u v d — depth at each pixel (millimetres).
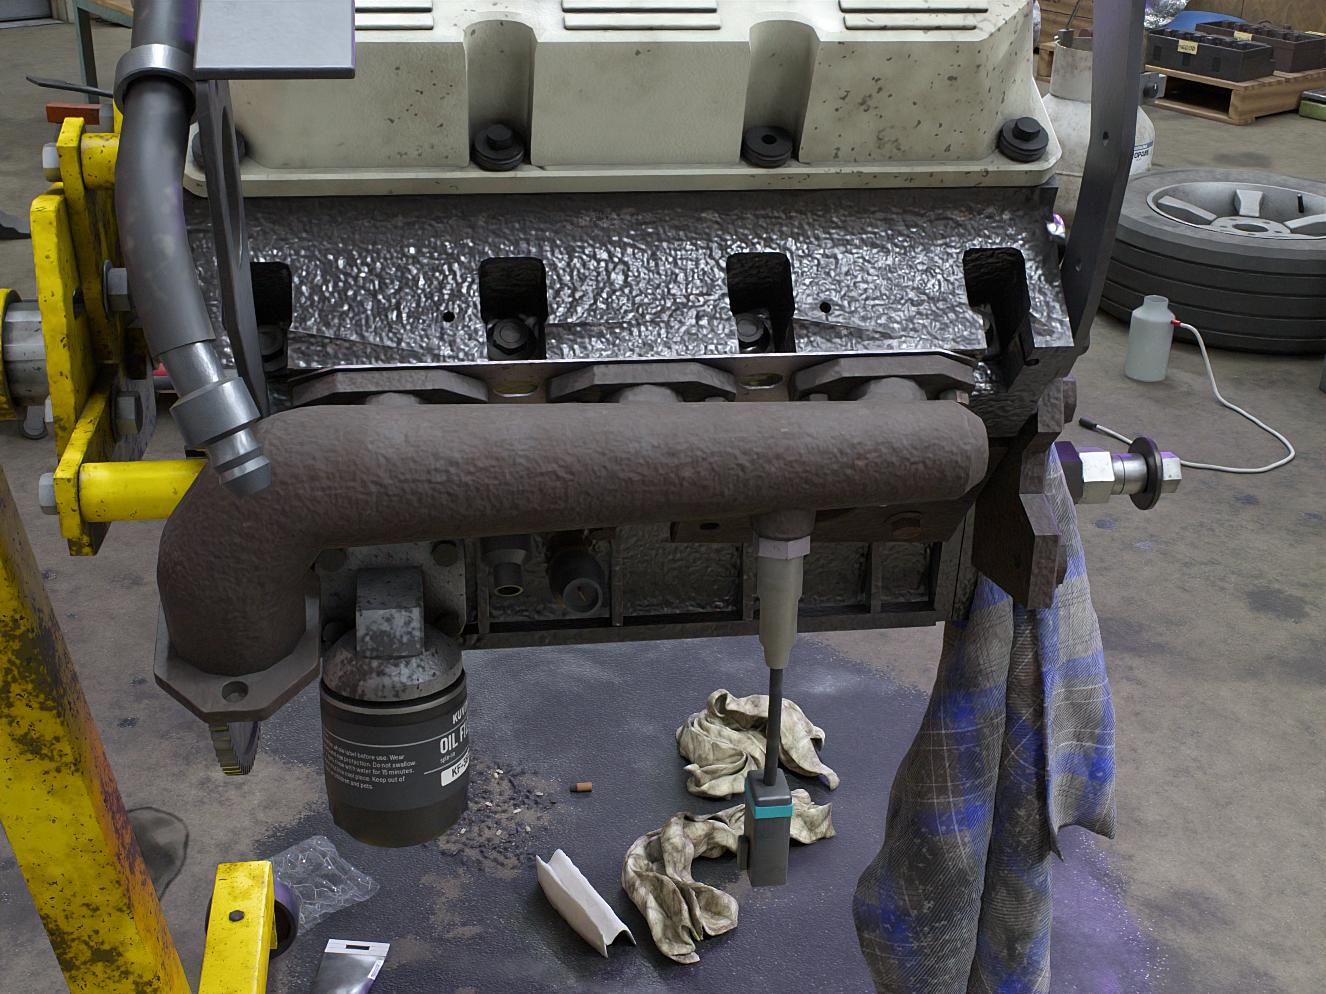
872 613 965
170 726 2033
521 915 1734
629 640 947
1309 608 2372
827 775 1939
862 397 724
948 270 747
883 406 694
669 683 2150
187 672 697
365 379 695
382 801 859
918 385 731
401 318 708
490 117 707
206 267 704
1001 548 862
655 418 674
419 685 845
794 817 1847
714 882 1790
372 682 841
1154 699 2143
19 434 2811
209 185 566
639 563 948
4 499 1014
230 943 1493
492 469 655
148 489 810
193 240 705
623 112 698
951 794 987
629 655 2210
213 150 557
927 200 747
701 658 2208
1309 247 3214
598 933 1669
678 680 2157
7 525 1011
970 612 975
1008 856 1002
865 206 745
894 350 727
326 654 870
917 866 1002
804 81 706
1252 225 3534
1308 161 4752
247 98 684
